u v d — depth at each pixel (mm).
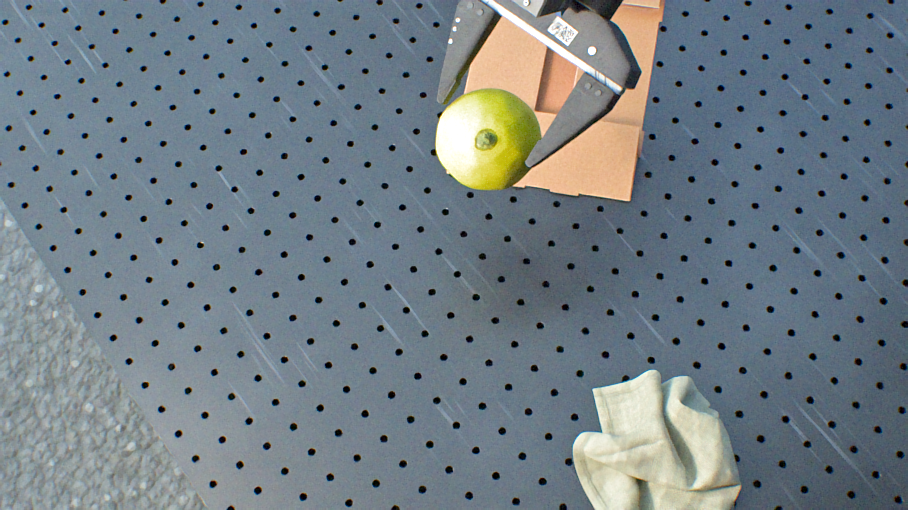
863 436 1091
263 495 1099
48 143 1237
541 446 1103
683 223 1172
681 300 1154
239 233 1191
